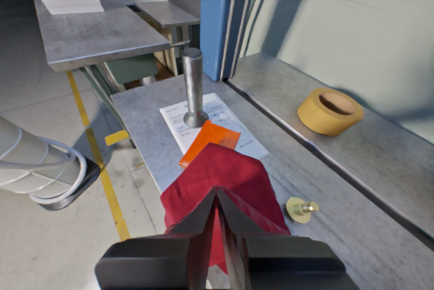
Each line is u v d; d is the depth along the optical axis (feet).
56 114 3.877
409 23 0.927
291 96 1.216
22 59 5.203
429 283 0.556
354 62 1.213
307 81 1.391
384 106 1.193
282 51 1.639
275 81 1.336
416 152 0.965
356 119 0.861
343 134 1.002
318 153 0.906
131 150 3.450
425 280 0.561
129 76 1.690
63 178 2.480
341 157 0.880
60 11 1.385
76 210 2.625
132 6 2.335
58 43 1.057
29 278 2.079
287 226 0.627
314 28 1.318
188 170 0.692
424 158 0.940
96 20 1.383
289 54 1.594
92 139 3.526
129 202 2.784
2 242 2.278
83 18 1.382
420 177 0.848
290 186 0.738
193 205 0.634
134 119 0.904
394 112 1.163
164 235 0.171
